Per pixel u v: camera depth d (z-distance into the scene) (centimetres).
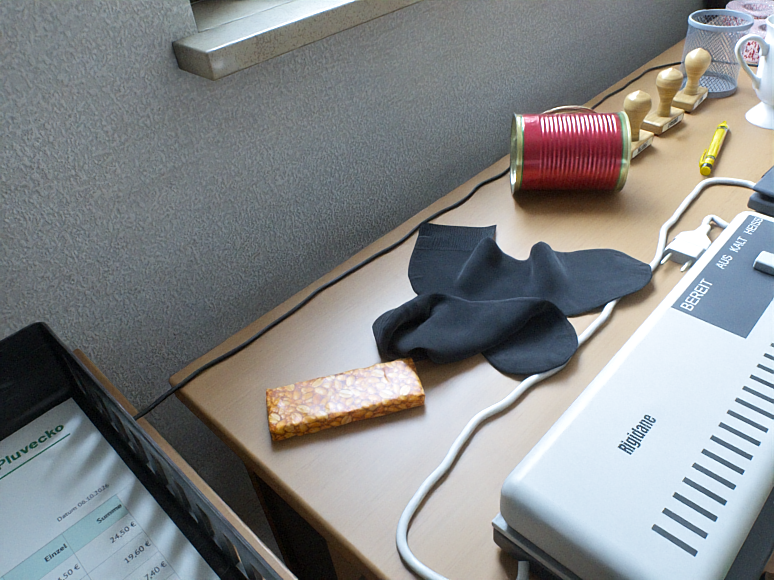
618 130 62.7
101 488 37.4
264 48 55.2
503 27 89.5
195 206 63.5
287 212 73.1
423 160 88.2
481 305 52.9
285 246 75.1
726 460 33.4
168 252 63.3
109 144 54.3
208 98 59.7
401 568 37.4
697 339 40.6
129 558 33.7
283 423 45.0
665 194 67.2
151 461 35.2
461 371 49.5
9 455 39.9
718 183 67.8
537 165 63.9
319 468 43.4
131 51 52.5
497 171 73.9
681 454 34.0
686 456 33.8
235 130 63.3
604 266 57.9
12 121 47.9
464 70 86.9
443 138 89.6
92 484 37.7
